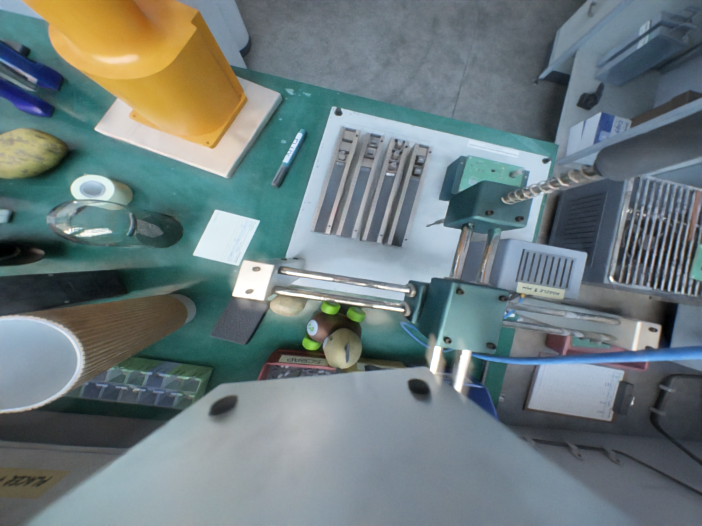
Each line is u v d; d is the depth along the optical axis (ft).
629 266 0.765
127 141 0.707
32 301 0.496
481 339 0.330
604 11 2.834
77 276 0.605
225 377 0.743
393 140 0.716
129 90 0.510
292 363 0.656
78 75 0.724
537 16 3.800
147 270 0.728
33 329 0.457
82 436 0.650
